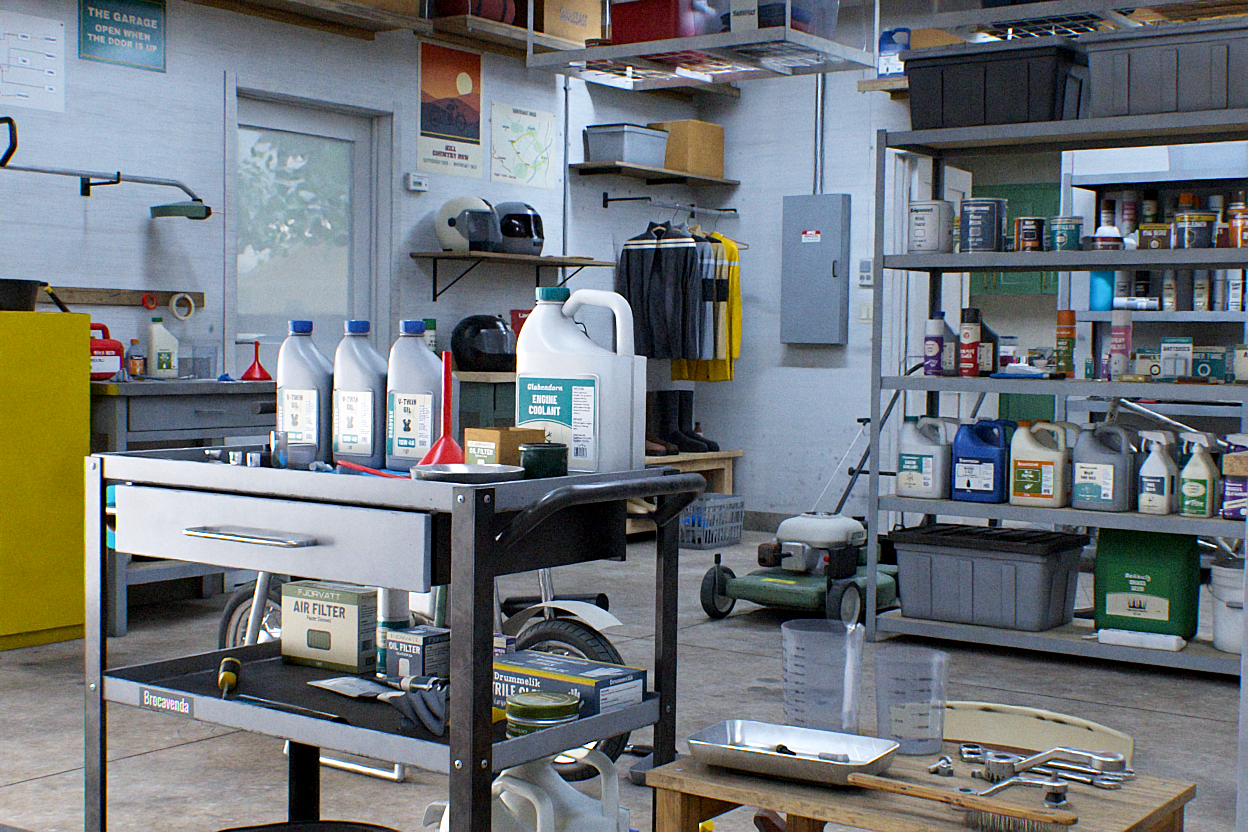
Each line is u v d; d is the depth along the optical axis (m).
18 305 5.587
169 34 6.531
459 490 2.070
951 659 5.638
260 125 7.064
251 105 7.020
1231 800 3.926
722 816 3.732
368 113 7.521
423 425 2.578
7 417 5.499
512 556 2.238
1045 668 5.505
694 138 9.009
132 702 2.462
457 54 7.876
